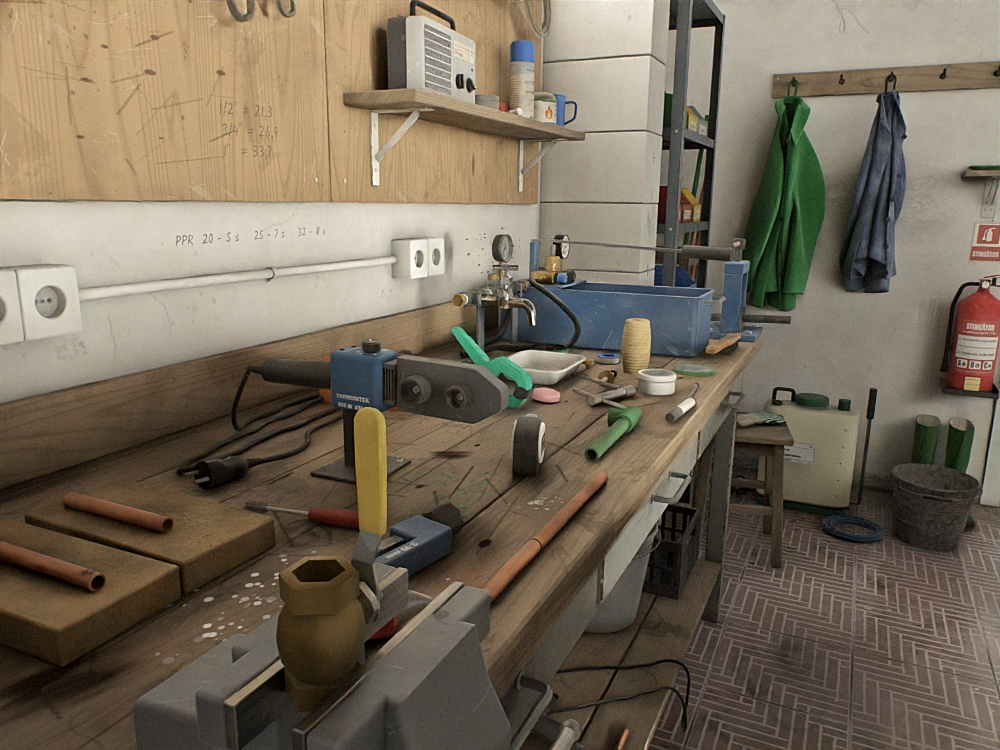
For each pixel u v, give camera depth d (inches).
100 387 39.61
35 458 36.81
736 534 112.21
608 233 89.47
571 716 60.26
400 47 55.30
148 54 40.17
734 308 76.32
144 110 40.31
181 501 31.11
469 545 30.23
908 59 116.96
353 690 13.57
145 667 22.14
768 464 108.97
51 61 35.53
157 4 40.34
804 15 121.87
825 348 130.47
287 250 52.71
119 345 41.40
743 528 114.32
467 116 61.72
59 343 38.24
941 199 118.73
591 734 58.25
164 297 43.75
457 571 28.09
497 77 76.94
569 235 91.63
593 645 69.97
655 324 68.17
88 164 37.76
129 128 39.62
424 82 55.47
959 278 119.79
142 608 24.44
